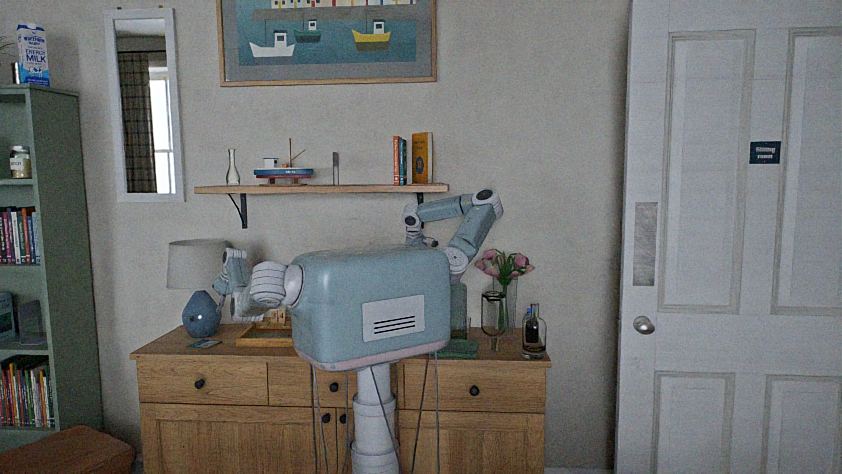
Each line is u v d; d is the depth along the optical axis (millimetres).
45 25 2443
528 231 2376
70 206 2408
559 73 2289
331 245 2454
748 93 1806
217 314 2314
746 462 1947
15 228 2314
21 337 2390
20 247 2322
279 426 2123
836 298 1856
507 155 2345
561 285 2391
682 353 1928
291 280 1490
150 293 2550
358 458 1641
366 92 2363
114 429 2646
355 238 2441
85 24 2427
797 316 1870
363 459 1633
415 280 1572
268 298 1478
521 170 2348
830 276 1847
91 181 2510
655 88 1837
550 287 2396
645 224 1889
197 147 2451
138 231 2520
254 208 2463
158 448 2169
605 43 2261
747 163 1834
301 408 2100
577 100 2296
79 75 2457
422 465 2094
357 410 1639
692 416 1954
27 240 2316
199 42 2396
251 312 1666
